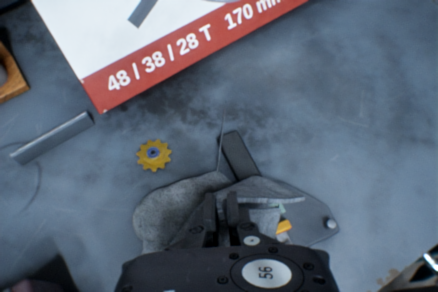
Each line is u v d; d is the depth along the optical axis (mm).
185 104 468
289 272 155
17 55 519
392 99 455
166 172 428
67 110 473
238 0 434
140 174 429
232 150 422
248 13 445
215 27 434
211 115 459
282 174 419
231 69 488
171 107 467
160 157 429
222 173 424
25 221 411
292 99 462
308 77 476
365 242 381
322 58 488
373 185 408
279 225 364
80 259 389
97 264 386
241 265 163
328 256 189
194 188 396
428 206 394
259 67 487
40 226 408
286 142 437
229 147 424
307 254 169
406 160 419
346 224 391
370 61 482
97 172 433
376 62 480
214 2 423
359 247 379
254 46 503
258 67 487
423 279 543
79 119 435
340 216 395
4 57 500
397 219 390
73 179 430
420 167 414
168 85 482
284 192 351
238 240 211
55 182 430
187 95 474
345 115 448
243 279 152
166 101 471
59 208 416
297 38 505
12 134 462
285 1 460
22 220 412
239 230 208
